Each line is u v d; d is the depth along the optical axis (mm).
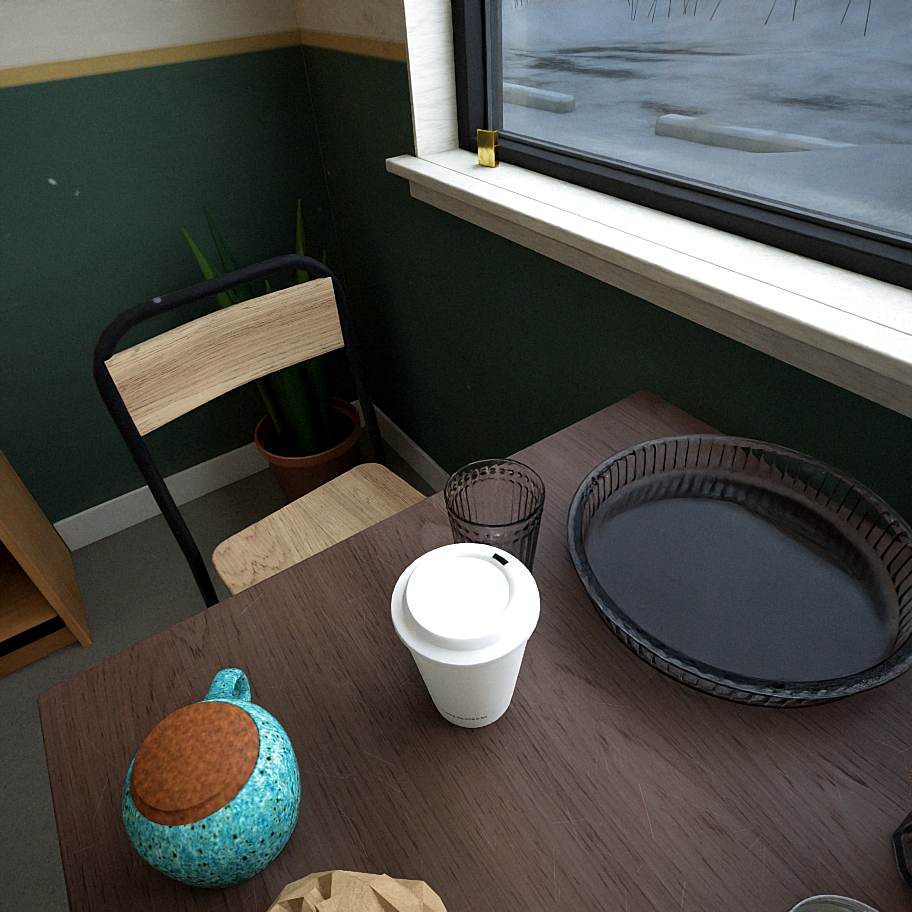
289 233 1545
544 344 1050
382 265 1457
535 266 987
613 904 361
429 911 324
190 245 1308
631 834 388
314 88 1383
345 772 428
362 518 1020
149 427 870
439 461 1648
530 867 378
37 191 1222
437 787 417
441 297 1282
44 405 1426
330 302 973
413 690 472
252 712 383
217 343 897
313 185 1519
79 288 1347
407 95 1093
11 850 1086
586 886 369
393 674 483
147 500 1681
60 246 1289
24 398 1395
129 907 374
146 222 1355
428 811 406
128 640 1408
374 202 1362
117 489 1629
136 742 453
